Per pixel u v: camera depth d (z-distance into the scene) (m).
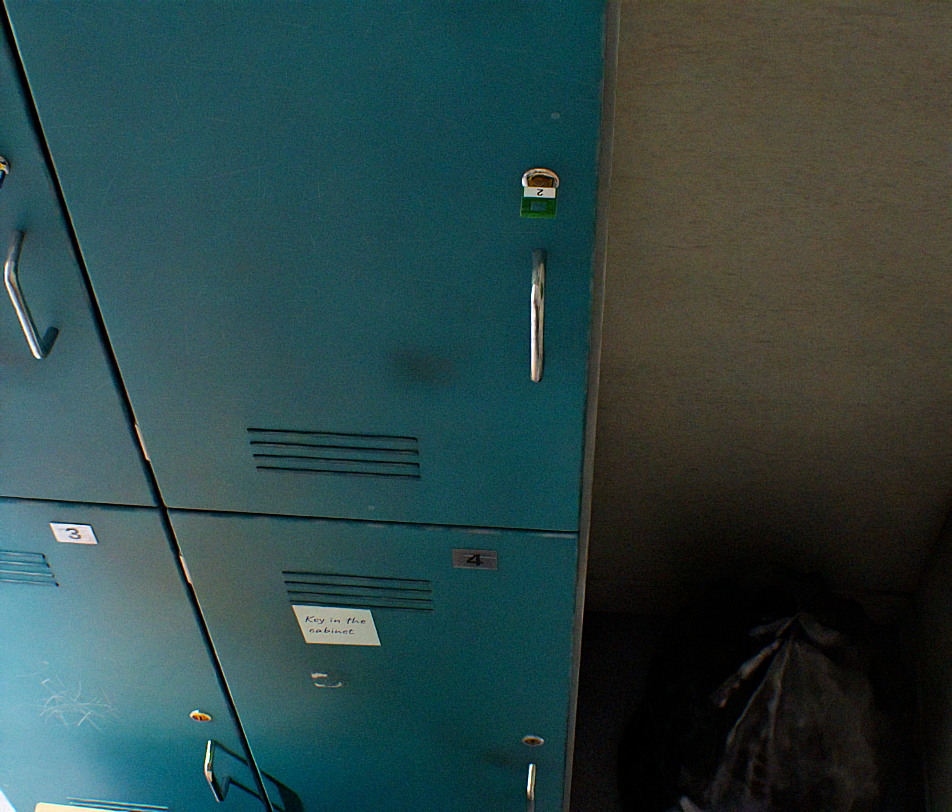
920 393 1.867
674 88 1.517
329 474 1.293
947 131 1.526
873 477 2.017
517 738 1.684
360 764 1.779
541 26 0.900
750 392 1.895
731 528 2.142
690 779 1.831
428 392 1.194
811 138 1.553
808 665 1.726
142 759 1.832
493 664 1.547
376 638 1.521
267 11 0.908
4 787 1.962
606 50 0.936
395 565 1.407
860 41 1.447
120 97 0.972
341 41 0.922
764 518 2.115
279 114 0.974
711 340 1.822
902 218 1.631
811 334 1.797
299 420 1.238
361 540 1.377
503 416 1.211
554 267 1.068
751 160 1.585
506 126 0.967
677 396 1.913
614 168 1.613
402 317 1.125
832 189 1.607
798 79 1.492
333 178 1.017
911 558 2.168
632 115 1.551
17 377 1.225
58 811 1.796
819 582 1.826
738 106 1.528
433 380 1.182
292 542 1.390
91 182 1.037
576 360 1.147
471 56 0.923
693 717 1.844
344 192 1.026
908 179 1.585
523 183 1.002
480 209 1.028
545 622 1.468
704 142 1.572
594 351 1.169
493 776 1.774
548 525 1.331
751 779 1.783
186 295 1.125
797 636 1.689
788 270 1.713
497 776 1.773
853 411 1.907
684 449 2.001
